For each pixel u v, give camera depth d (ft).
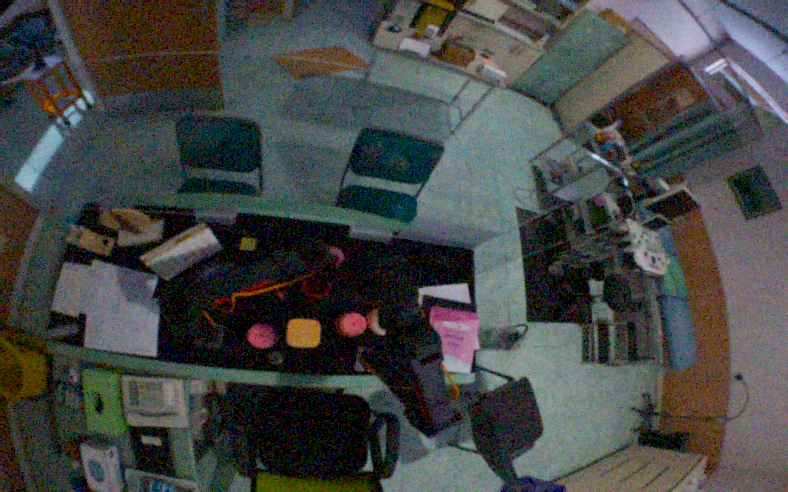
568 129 9.958
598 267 7.589
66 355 1.620
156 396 1.954
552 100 10.401
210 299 1.334
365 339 2.990
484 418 3.508
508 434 4.341
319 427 3.431
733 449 5.076
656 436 7.467
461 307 3.487
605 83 7.697
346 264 3.108
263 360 2.543
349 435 3.540
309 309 2.845
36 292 2.737
